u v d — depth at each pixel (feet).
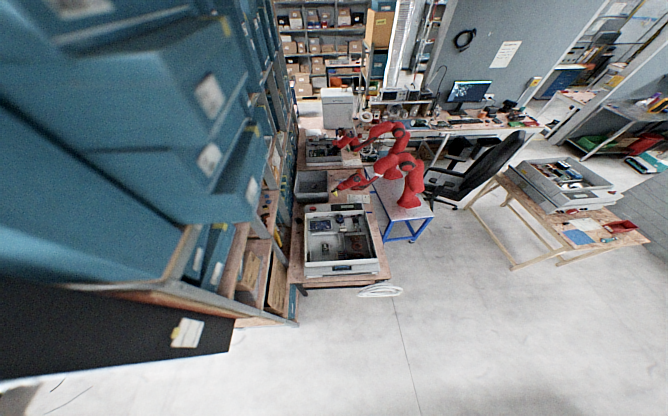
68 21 0.754
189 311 2.197
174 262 1.653
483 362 6.035
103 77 0.821
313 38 20.040
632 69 9.707
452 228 9.176
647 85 10.298
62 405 5.523
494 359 6.078
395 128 6.047
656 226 8.083
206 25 1.191
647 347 6.220
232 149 1.829
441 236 8.908
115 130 1.023
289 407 5.465
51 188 0.950
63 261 1.128
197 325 2.304
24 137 0.875
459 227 9.206
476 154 12.080
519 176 7.071
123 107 0.930
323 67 22.132
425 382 5.760
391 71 9.257
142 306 1.668
